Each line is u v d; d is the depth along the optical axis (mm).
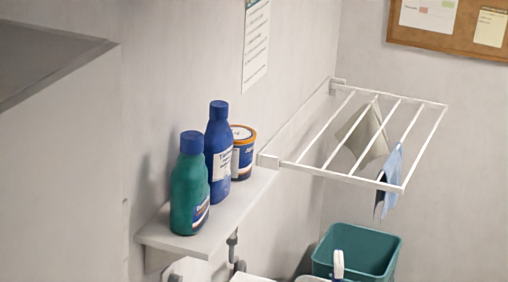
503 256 3779
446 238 3845
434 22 3494
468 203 3746
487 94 3540
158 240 2170
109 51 1202
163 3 2090
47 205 1133
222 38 2481
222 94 2568
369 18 3599
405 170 3794
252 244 3138
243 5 2582
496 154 3620
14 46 1189
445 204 3786
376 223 3942
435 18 3487
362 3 3586
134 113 2064
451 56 3535
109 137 1252
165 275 2411
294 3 3031
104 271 1323
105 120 1231
